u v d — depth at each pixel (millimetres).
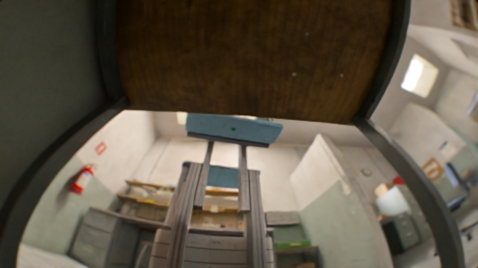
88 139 252
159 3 211
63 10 102
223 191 2190
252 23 259
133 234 1437
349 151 3640
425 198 156
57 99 200
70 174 1130
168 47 293
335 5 206
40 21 72
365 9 196
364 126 369
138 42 276
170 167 2769
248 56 314
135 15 224
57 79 186
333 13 223
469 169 931
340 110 409
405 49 1778
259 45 295
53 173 159
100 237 983
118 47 277
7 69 64
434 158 1903
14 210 60
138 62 312
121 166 2137
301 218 2033
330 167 1661
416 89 2720
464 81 1334
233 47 299
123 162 2196
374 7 184
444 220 94
